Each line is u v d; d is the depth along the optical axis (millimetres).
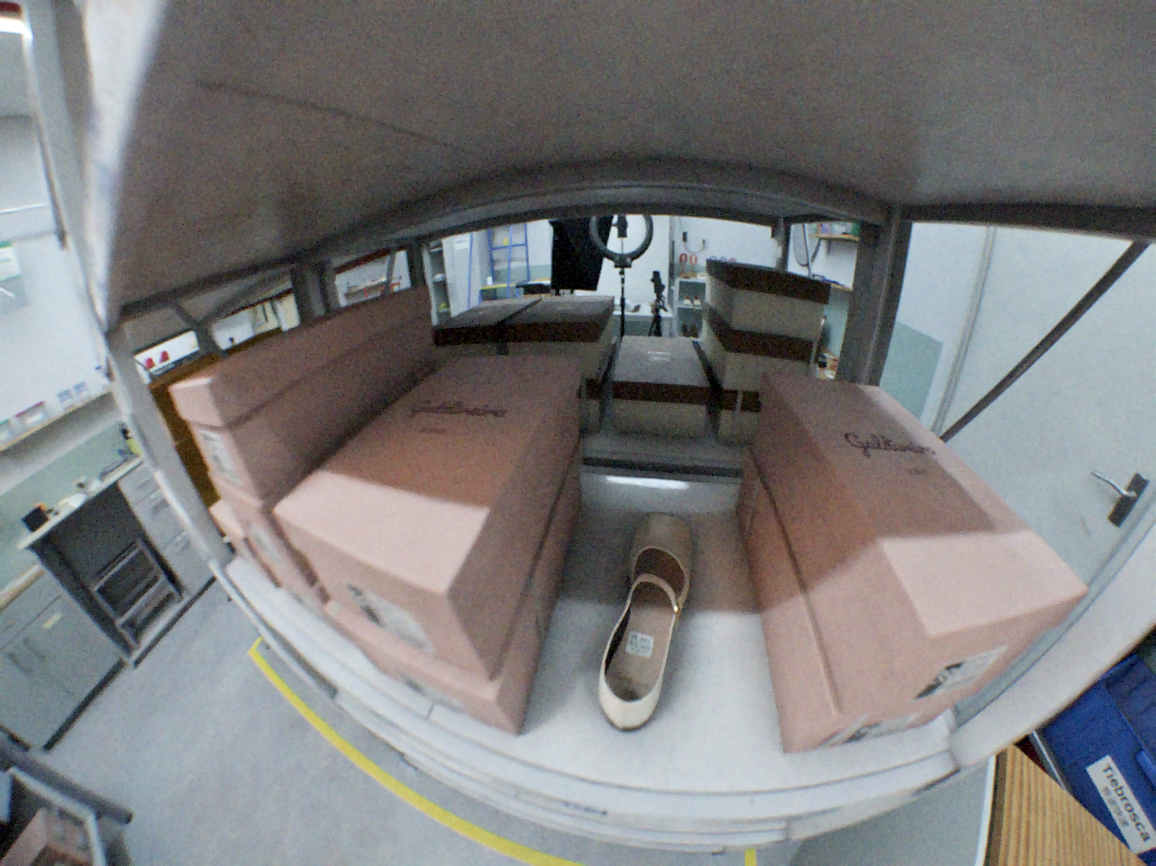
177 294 215
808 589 208
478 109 164
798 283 435
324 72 75
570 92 159
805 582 215
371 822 591
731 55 106
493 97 152
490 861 584
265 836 417
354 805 614
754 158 261
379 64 88
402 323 332
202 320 623
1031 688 74
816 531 208
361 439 241
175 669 664
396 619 172
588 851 627
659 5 80
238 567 309
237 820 403
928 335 987
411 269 885
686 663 269
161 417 243
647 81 144
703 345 759
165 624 766
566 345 574
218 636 903
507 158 287
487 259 3339
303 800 560
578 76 140
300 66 64
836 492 179
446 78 118
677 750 206
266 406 170
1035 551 84
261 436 166
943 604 88
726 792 173
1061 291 332
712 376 625
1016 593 73
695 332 3227
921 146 113
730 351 507
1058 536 354
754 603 311
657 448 578
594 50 114
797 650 199
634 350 730
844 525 165
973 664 94
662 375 598
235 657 861
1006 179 84
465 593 143
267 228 221
